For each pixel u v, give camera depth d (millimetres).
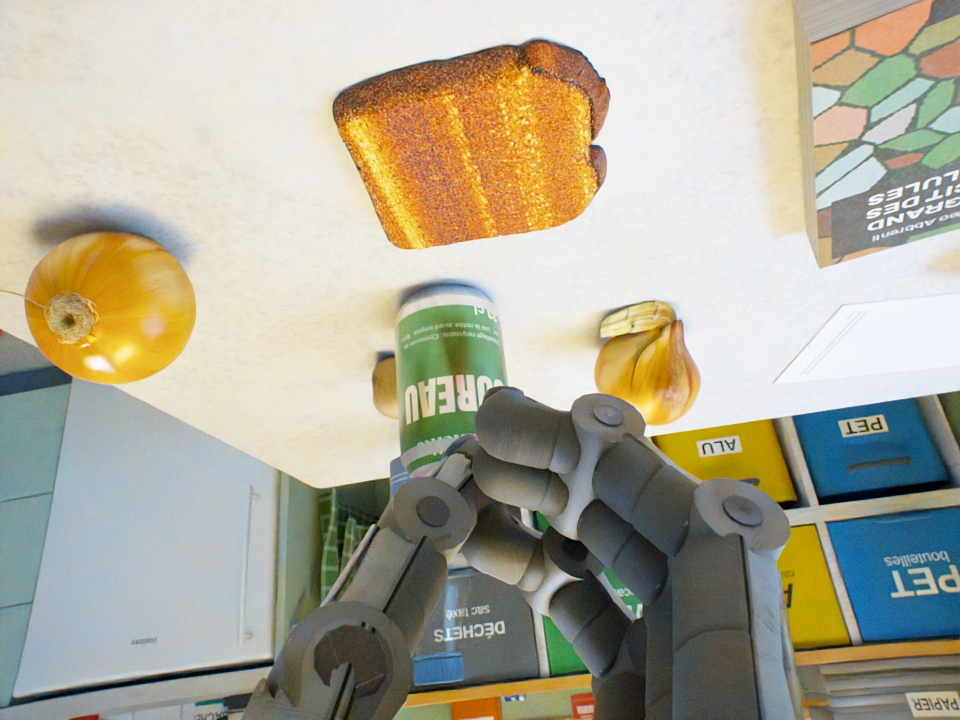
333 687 115
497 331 424
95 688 1709
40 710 1599
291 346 481
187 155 308
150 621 1627
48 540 1763
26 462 1895
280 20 253
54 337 317
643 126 320
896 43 261
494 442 139
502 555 160
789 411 726
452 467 168
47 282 316
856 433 1724
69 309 312
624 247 410
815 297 495
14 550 1796
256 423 604
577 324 495
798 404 708
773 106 318
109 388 1911
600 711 142
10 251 357
